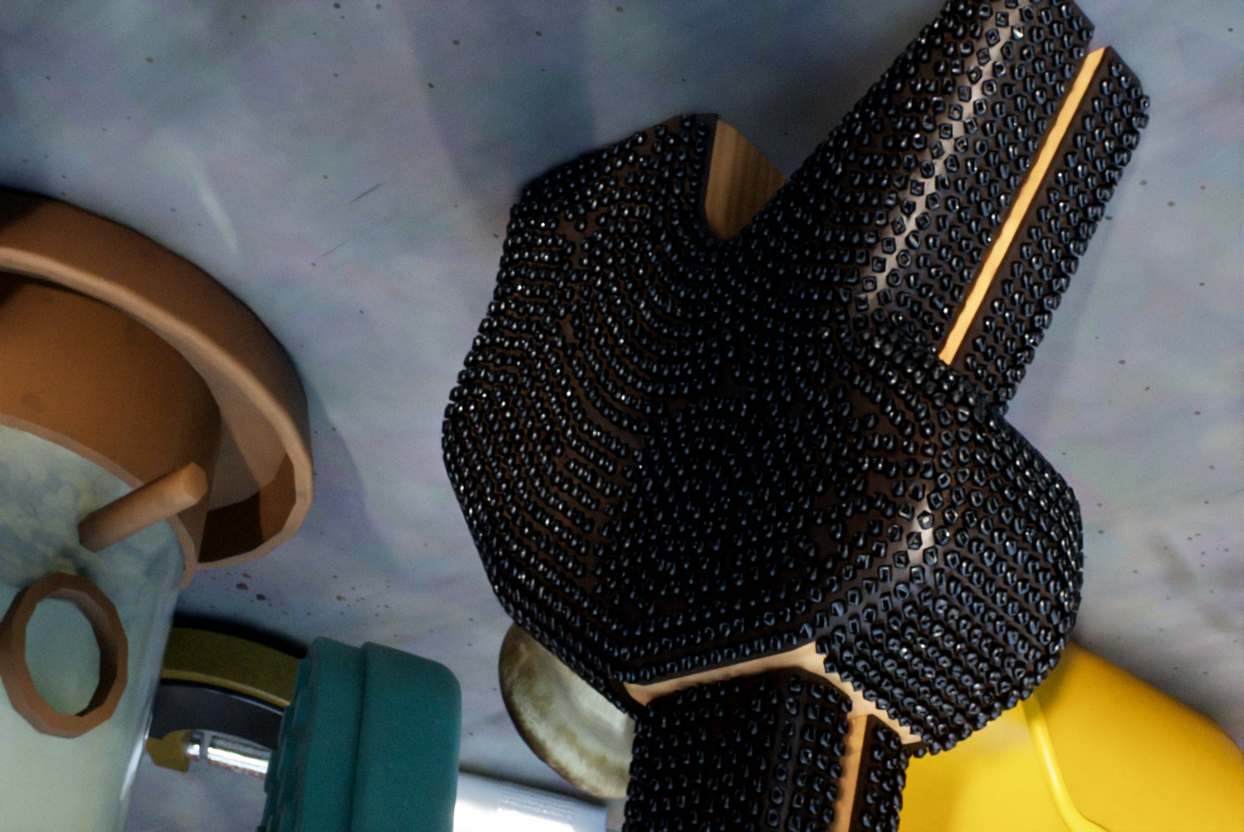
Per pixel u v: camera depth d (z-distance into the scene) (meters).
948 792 0.492
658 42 0.340
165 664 0.532
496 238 0.389
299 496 0.445
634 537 0.320
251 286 0.416
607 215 0.355
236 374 0.412
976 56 0.313
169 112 0.377
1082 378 0.391
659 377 0.331
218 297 0.413
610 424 0.335
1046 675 0.305
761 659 0.301
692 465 0.317
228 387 0.434
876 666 0.295
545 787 0.584
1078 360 0.386
